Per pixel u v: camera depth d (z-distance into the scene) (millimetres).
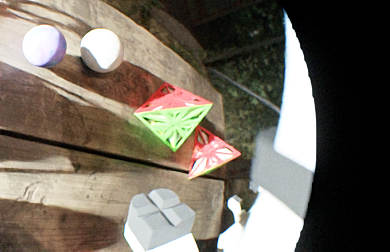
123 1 1644
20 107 206
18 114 204
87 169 232
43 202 206
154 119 273
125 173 256
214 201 380
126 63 279
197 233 338
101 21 269
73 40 243
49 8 234
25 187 200
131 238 75
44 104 217
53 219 209
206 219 358
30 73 214
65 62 234
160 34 1841
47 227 205
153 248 65
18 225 193
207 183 365
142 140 276
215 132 404
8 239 188
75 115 232
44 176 209
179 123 268
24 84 210
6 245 186
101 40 210
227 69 2128
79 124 233
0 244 184
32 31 190
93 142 239
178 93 283
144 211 71
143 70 295
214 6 1979
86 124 237
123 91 269
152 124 283
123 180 254
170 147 305
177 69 347
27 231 196
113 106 258
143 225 67
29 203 200
